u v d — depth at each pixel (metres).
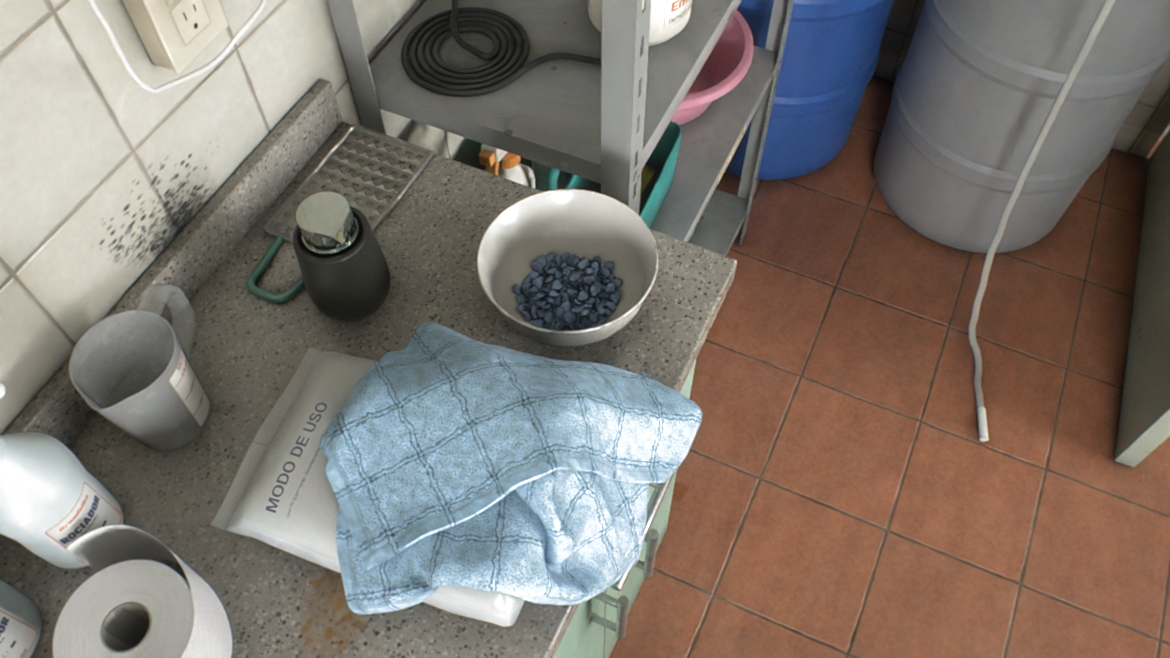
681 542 1.694
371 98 1.074
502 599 0.683
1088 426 1.810
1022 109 1.696
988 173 1.837
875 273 2.024
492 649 0.733
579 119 1.031
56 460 0.697
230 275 0.943
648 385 0.825
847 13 1.772
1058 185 1.846
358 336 0.899
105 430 0.846
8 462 0.664
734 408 1.845
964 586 1.639
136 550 0.757
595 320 0.893
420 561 0.685
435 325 0.810
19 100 0.682
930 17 1.760
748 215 2.014
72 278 0.794
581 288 0.922
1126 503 1.720
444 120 1.051
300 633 0.742
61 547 0.726
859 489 1.746
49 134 0.718
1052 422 1.817
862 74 1.983
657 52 1.091
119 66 0.758
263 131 0.964
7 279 0.730
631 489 0.801
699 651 1.585
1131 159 2.204
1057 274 2.017
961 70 1.725
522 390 0.737
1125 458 1.741
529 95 1.053
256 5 0.884
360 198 0.997
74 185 0.759
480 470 0.709
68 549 0.704
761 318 1.963
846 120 2.093
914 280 2.013
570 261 0.934
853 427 1.818
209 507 0.803
